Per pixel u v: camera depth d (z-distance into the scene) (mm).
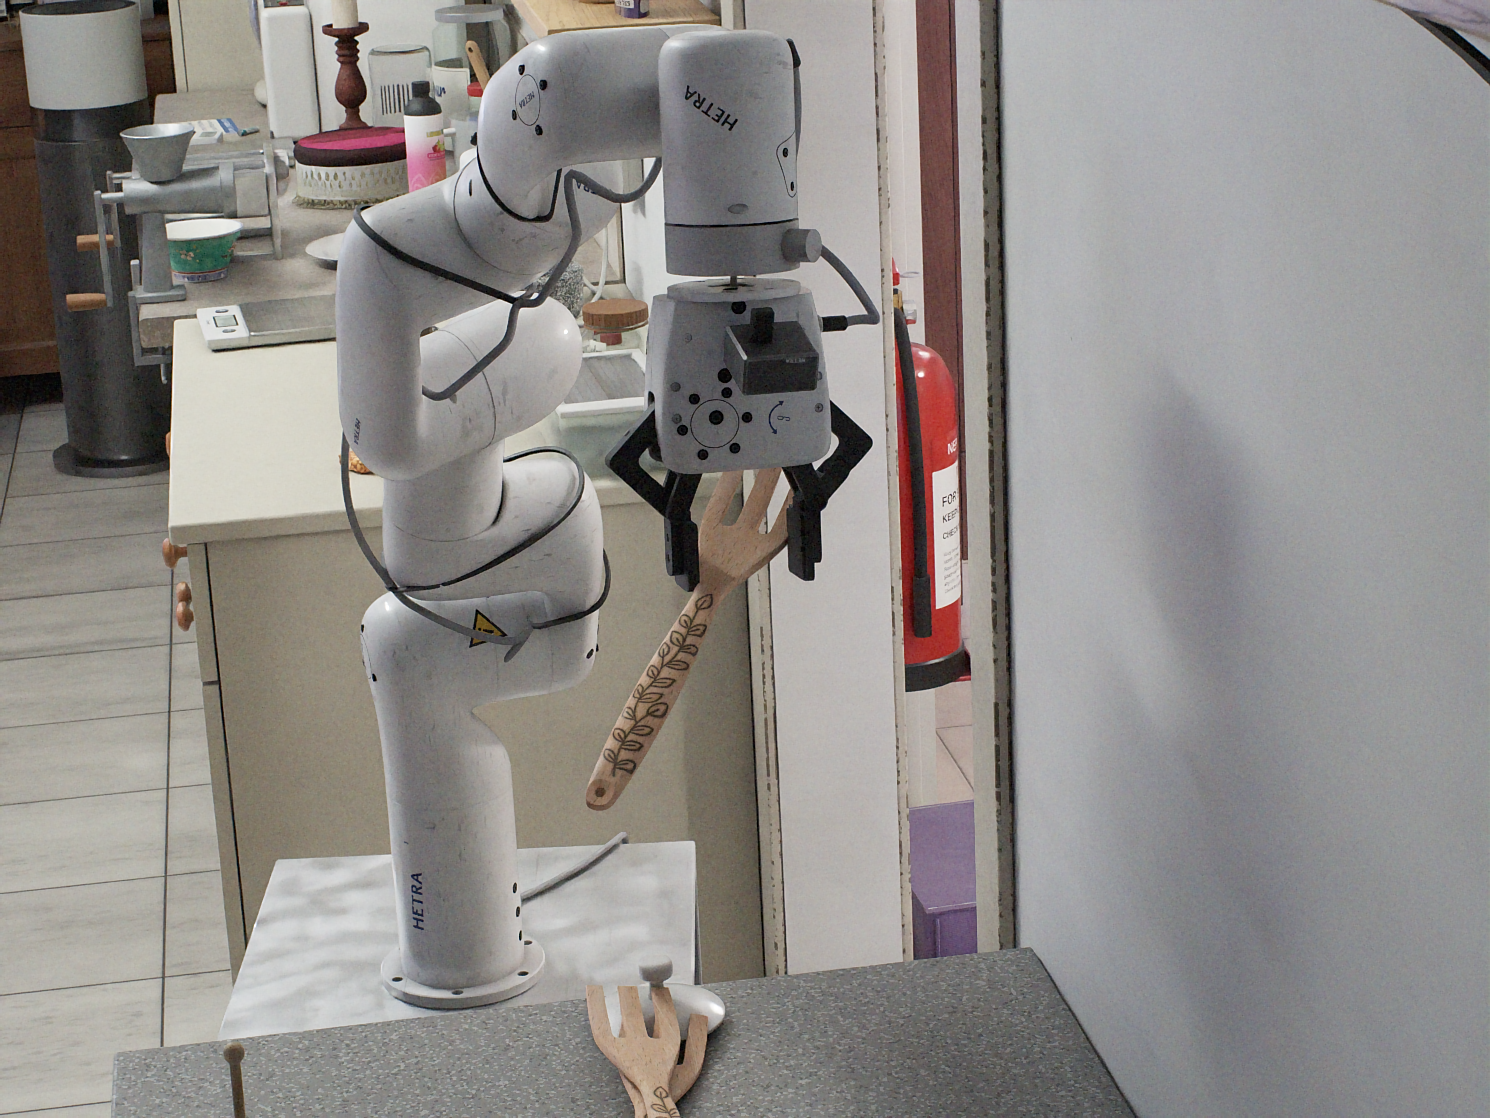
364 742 3169
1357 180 1322
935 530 3452
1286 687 1481
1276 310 1444
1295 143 1396
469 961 2330
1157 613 1690
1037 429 1917
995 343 1979
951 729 4903
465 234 1946
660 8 3074
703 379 1722
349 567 3112
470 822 2299
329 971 2397
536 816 3225
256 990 2370
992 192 1949
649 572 3167
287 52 4981
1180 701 1661
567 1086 1893
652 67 1742
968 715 4958
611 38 1744
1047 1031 1934
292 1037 1973
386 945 2437
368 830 3198
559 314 2077
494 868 2321
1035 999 1977
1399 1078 1375
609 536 3148
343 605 3122
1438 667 1281
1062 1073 1880
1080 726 1880
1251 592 1521
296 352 3706
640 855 2584
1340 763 1414
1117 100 1674
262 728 3146
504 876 2331
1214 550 1575
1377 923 1384
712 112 1687
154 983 4145
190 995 4105
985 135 1938
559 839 3237
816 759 3101
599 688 3195
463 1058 1934
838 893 3148
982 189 1951
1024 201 1896
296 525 3074
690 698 3215
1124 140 1667
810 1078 1889
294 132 5020
